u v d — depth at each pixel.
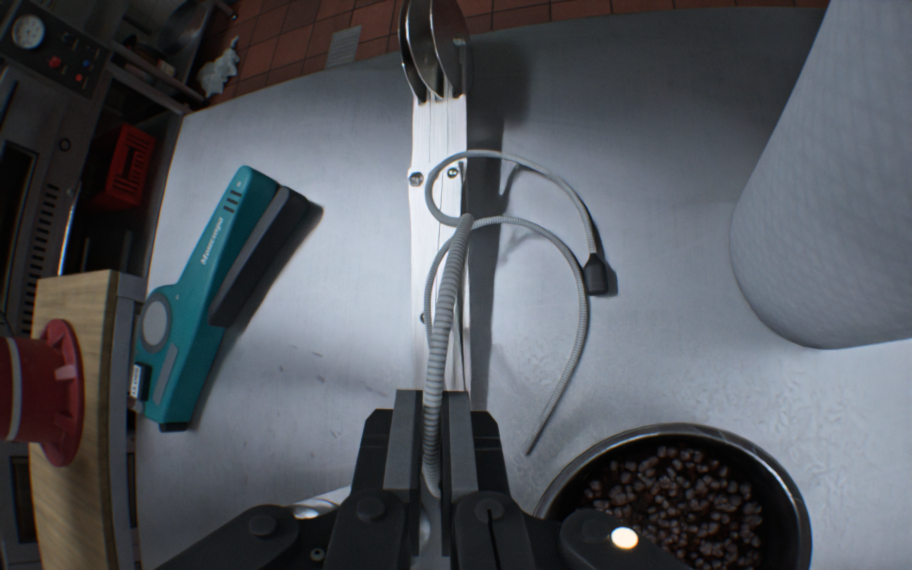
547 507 0.207
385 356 0.316
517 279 0.298
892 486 0.197
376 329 0.323
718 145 0.272
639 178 0.285
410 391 0.114
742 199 0.231
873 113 0.081
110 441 0.439
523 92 0.324
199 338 0.344
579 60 0.315
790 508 0.174
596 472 0.233
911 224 0.084
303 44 1.733
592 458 0.206
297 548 0.067
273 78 1.747
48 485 0.459
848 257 0.121
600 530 0.072
